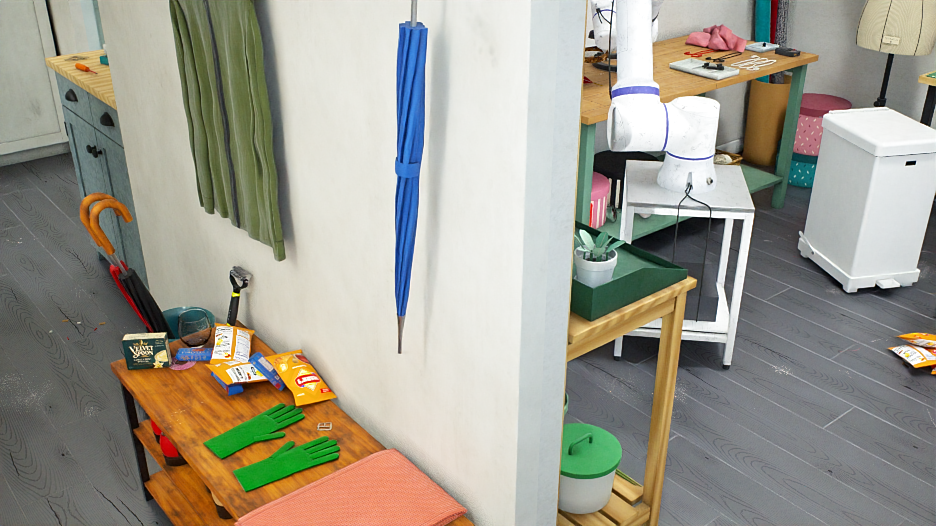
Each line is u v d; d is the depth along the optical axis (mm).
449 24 1492
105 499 2603
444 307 1755
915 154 3443
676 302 1980
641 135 2954
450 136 1579
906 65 4483
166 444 2306
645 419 2937
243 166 2176
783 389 3086
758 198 4598
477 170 1546
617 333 1886
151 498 2599
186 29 2227
